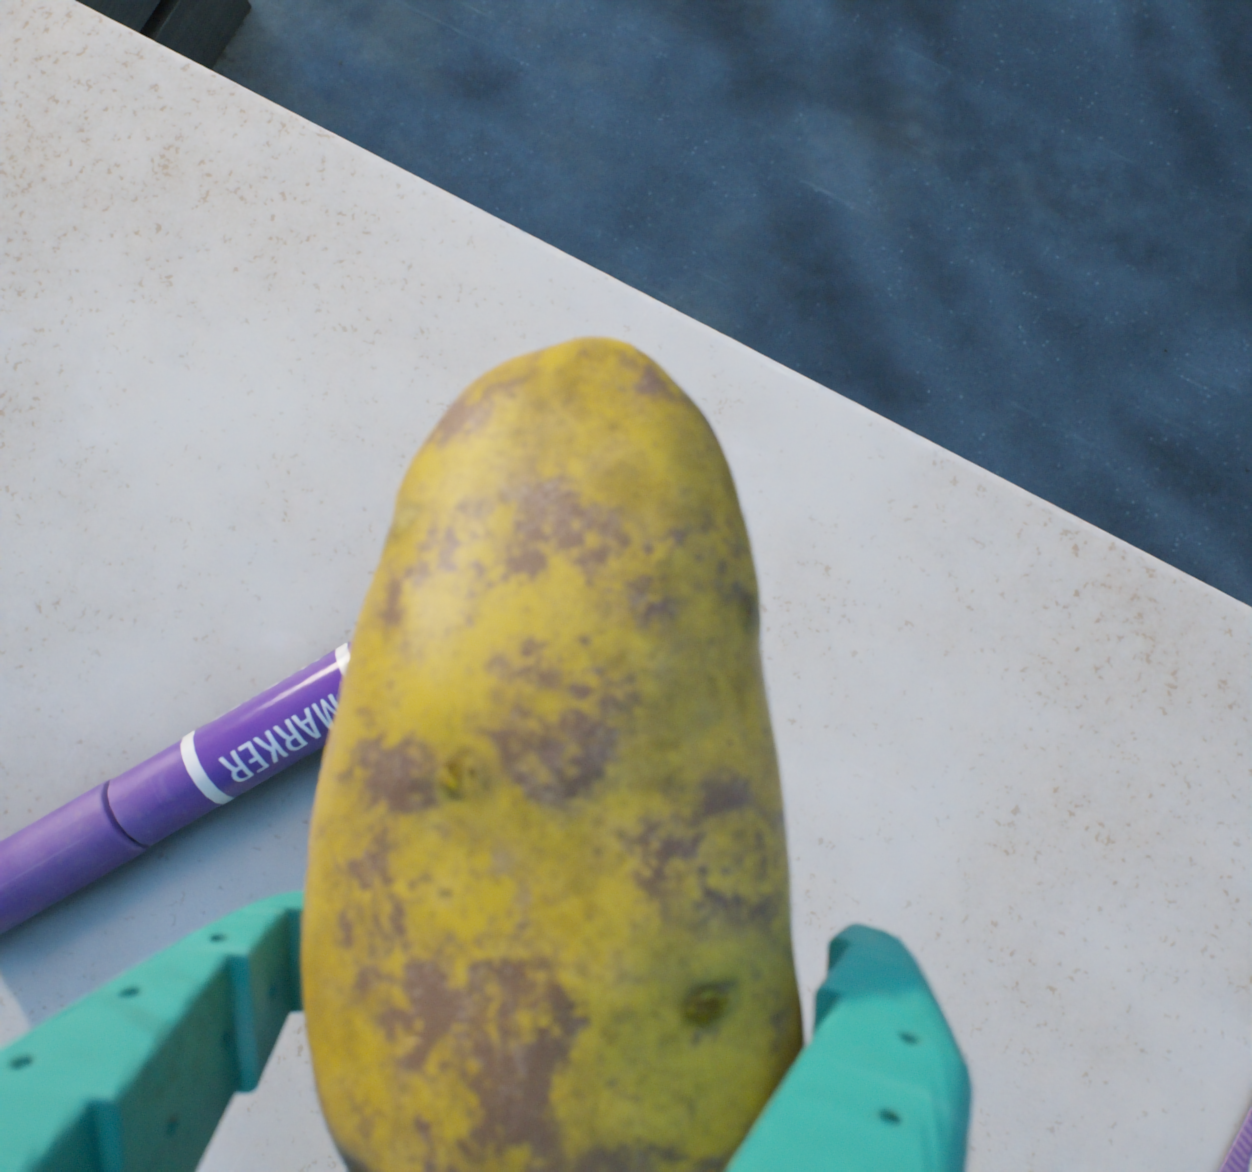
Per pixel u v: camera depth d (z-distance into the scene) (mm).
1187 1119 209
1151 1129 209
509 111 1206
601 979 81
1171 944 214
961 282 1148
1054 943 215
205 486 239
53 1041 79
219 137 252
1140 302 1134
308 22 1236
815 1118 72
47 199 252
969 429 1124
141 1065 76
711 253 1168
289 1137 218
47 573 238
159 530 238
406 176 248
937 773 221
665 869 83
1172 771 219
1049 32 1185
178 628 235
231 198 249
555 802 82
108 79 256
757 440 234
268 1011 97
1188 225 1144
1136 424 1115
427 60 1221
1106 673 222
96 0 1034
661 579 89
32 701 234
